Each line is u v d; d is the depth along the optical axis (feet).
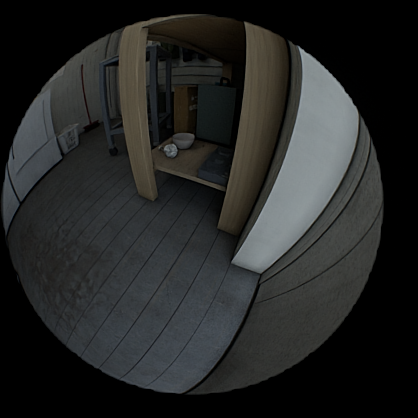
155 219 1.922
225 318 1.109
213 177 1.531
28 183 2.085
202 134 2.186
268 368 0.222
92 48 1.711
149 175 1.817
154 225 1.858
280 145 0.763
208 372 0.622
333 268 0.369
